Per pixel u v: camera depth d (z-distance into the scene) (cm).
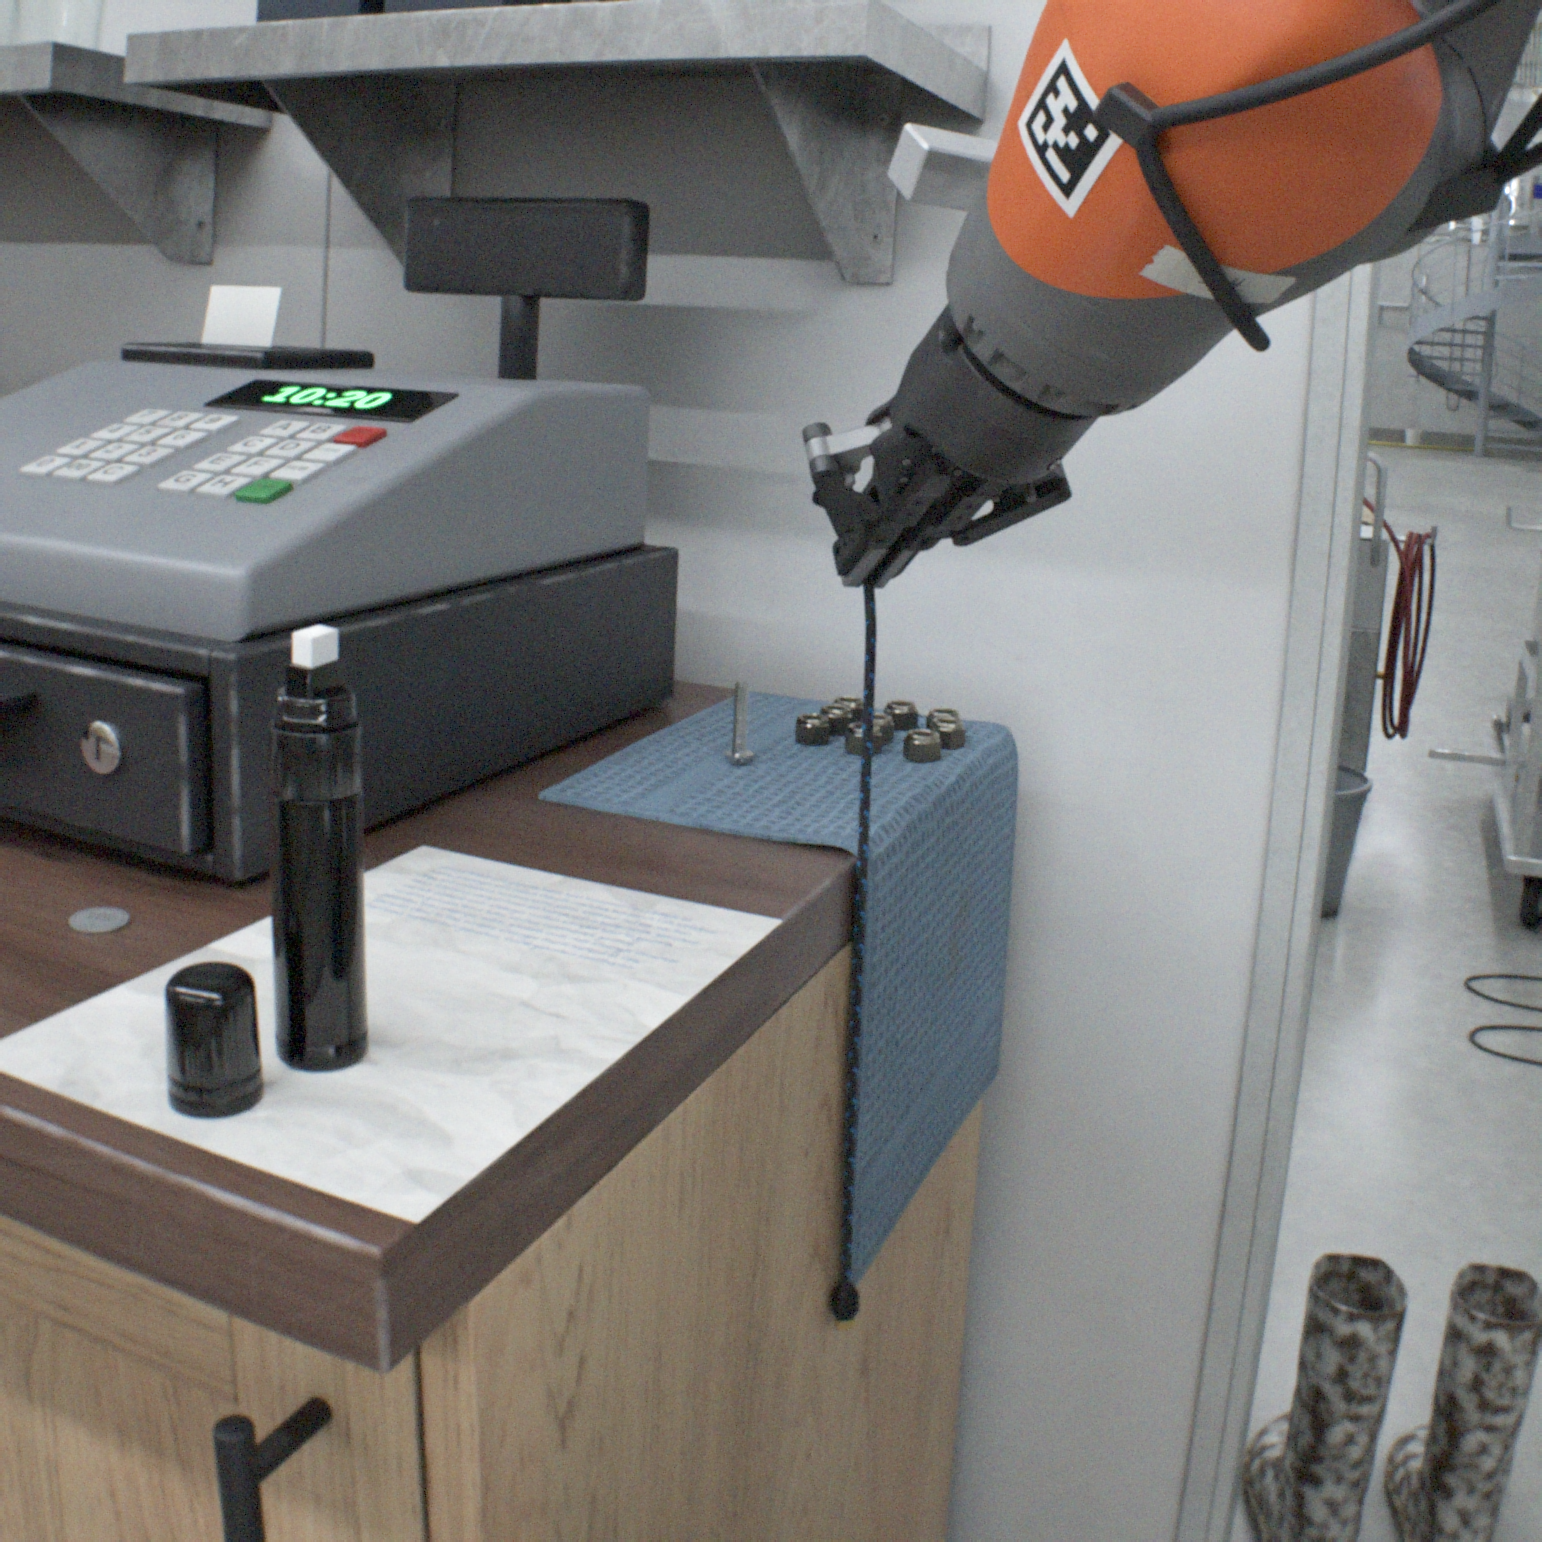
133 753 59.8
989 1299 104.1
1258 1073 96.3
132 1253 40.0
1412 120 45.4
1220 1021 97.3
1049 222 49.6
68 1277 47.0
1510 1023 262.7
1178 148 44.3
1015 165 50.5
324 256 116.3
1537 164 49.0
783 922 62.2
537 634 81.2
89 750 60.2
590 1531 48.8
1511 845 307.8
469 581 77.0
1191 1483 99.6
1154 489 96.4
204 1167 39.8
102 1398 48.2
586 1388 48.0
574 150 108.3
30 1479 50.3
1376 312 112.8
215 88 101.3
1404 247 53.0
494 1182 41.9
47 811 61.9
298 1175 39.9
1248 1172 96.9
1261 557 94.5
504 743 78.8
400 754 70.2
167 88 97.1
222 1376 44.9
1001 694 100.7
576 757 84.0
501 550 79.5
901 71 82.3
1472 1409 120.6
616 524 91.1
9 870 59.9
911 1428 89.9
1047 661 99.5
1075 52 46.4
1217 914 96.9
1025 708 100.2
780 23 78.4
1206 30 42.5
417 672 71.1
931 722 91.5
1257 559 94.6
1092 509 97.8
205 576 61.7
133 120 113.1
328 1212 38.3
